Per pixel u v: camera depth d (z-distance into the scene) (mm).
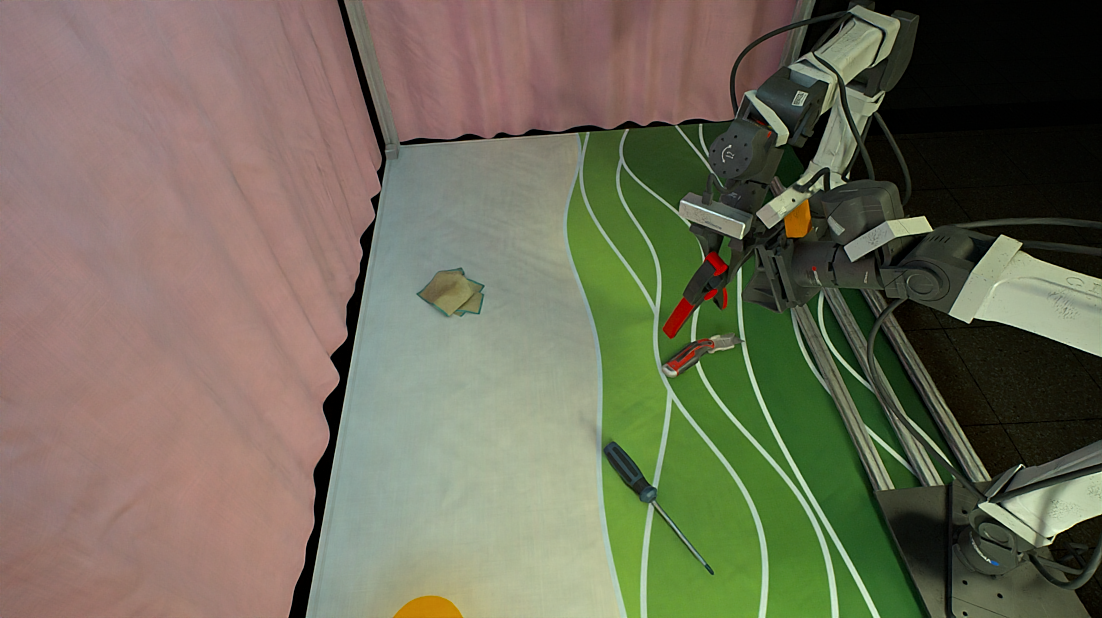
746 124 707
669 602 779
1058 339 533
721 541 828
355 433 958
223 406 639
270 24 849
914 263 589
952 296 577
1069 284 517
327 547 840
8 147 407
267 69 856
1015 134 2938
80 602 433
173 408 557
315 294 973
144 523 526
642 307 1113
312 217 990
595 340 1066
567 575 805
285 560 777
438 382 1018
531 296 1141
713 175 712
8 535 373
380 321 1112
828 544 820
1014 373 2032
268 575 741
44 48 450
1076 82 3233
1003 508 668
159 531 545
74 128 483
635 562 813
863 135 936
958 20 3757
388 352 1064
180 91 616
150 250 573
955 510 809
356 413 983
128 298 504
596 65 1391
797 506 856
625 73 1419
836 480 880
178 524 576
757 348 1042
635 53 1386
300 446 876
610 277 1167
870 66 821
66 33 467
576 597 786
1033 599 743
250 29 812
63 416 451
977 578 752
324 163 1037
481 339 1076
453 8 1266
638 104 1477
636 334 1072
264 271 794
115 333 484
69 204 461
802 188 690
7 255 394
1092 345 514
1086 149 2839
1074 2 3869
